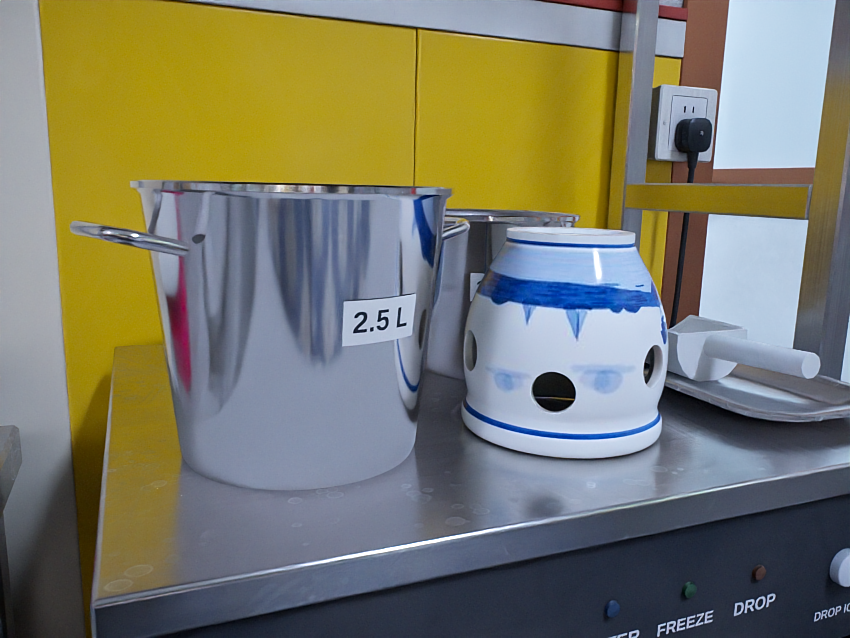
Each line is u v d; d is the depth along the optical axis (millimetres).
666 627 378
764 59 1918
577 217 559
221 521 319
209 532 309
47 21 602
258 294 322
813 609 423
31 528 671
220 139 673
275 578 281
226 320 329
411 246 348
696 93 836
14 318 633
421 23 723
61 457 669
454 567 313
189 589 269
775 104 1893
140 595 263
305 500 342
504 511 336
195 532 309
